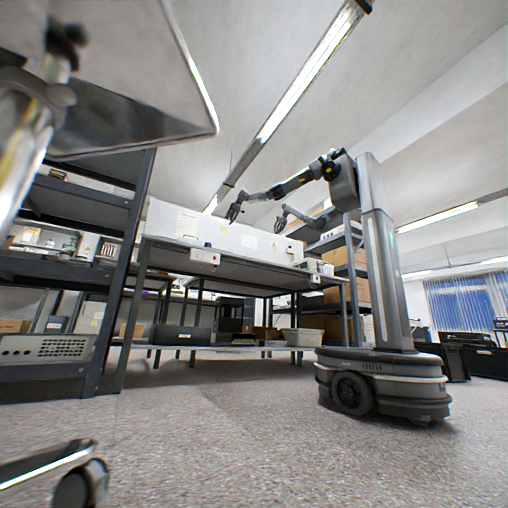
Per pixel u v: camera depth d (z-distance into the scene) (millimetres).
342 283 2102
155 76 564
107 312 1141
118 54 527
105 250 4101
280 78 2562
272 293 2987
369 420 920
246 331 2719
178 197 4998
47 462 380
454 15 2053
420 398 894
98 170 1794
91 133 743
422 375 925
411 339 1141
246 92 2730
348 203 1526
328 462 601
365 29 2146
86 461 412
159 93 603
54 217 1603
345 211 1625
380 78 2520
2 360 983
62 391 1120
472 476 597
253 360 2722
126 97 620
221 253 1539
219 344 1544
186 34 2246
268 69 2484
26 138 474
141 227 4798
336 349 1088
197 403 1015
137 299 1247
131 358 2336
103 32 492
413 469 602
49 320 3220
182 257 1664
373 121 3006
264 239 2559
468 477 591
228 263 1749
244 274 2052
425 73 2467
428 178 4000
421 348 2121
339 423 868
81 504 390
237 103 2867
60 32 500
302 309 2701
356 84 2585
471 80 2223
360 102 2775
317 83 2593
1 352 987
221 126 3202
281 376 1770
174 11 2102
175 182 4489
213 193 4788
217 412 915
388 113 2894
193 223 2187
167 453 604
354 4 1508
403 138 2701
